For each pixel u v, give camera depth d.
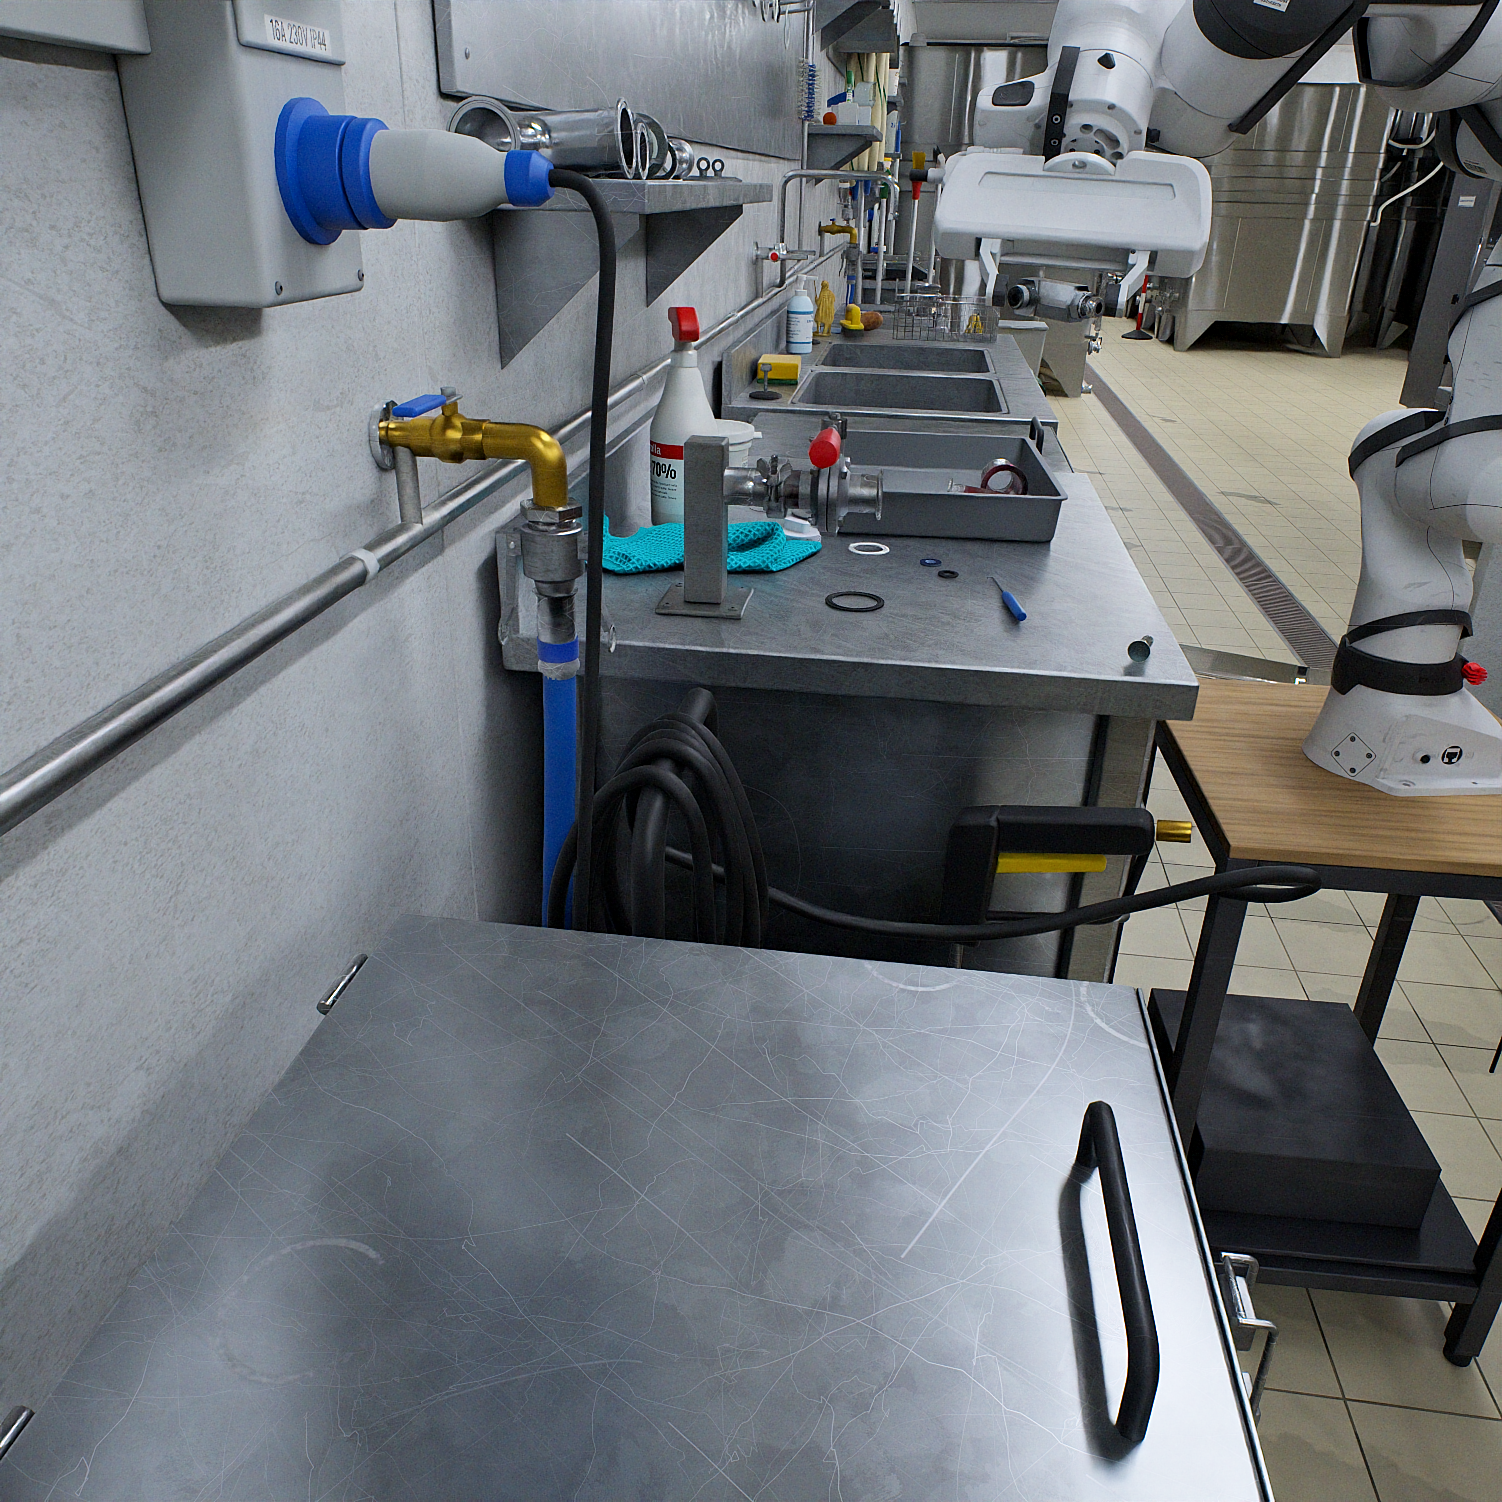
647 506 1.612
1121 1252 0.480
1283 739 1.429
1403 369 10.048
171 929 0.687
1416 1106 1.889
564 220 1.088
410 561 0.979
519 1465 0.437
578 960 0.719
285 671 0.792
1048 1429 0.454
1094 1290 0.512
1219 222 10.276
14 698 0.549
